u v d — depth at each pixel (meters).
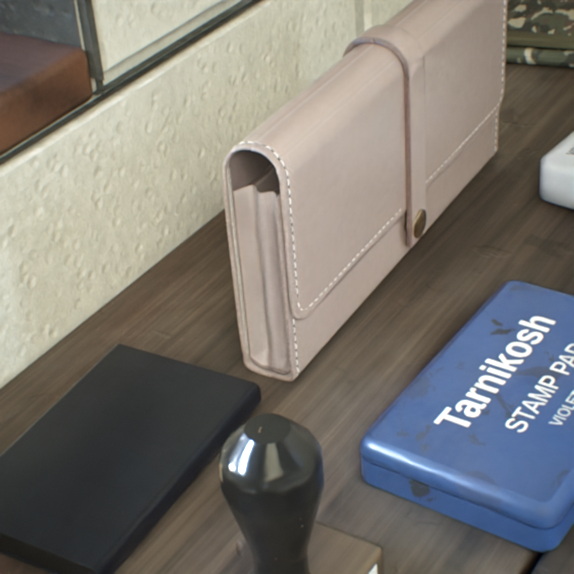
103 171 0.496
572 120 0.612
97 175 0.494
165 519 0.404
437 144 0.513
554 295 0.460
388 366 0.462
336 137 0.432
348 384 0.455
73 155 0.479
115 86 0.493
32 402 0.460
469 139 0.543
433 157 0.512
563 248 0.518
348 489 0.409
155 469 0.410
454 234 0.534
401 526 0.394
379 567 0.364
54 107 0.461
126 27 0.485
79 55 0.466
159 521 0.404
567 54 0.657
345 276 0.471
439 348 0.468
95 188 0.495
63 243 0.487
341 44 0.630
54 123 0.469
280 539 0.323
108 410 0.437
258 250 0.440
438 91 0.500
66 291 0.496
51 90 0.457
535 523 0.374
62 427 0.431
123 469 0.411
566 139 0.554
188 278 0.521
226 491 0.319
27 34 0.486
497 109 0.565
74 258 0.495
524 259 0.514
